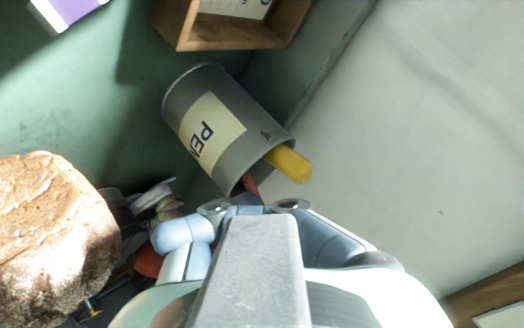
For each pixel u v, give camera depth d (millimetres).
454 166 205
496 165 183
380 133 238
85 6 92
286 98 259
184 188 403
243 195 171
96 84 168
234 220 55
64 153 189
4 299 100
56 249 121
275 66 256
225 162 201
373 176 254
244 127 201
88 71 156
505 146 176
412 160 226
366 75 231
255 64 269
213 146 204
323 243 87
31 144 161
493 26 160
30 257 113
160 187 303
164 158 301
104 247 148
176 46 150
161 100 226
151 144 264
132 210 292
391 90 221
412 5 189
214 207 124
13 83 125
